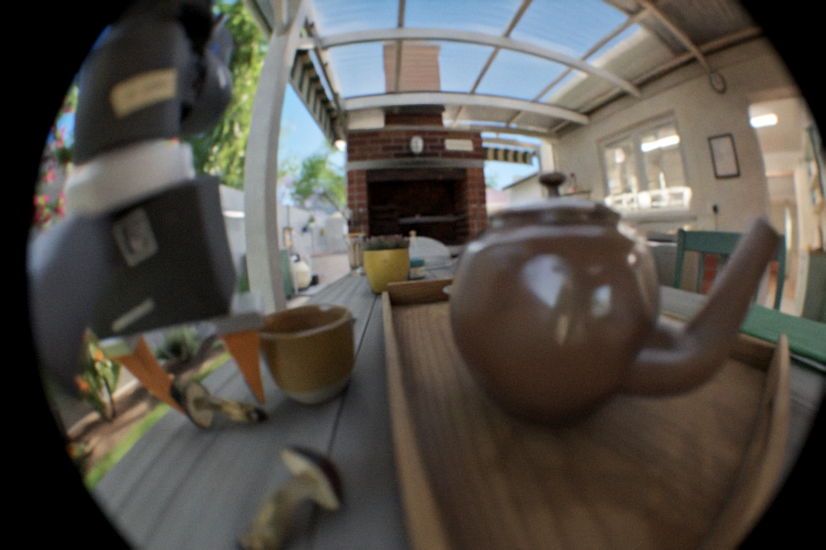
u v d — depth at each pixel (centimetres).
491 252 10.4
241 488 6.1
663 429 7.3
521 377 9.0
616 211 9.3
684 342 5.8
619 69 119.6
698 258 90.3
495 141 294.0
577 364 7.7
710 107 68.3
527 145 302.1
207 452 7.3
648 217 169.1
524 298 8.8
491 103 199.2
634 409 9.9
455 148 228.2
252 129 57.8
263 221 63.9
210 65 5.4
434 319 31.3
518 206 11.0
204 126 8.5
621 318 7.3
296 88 98.0
